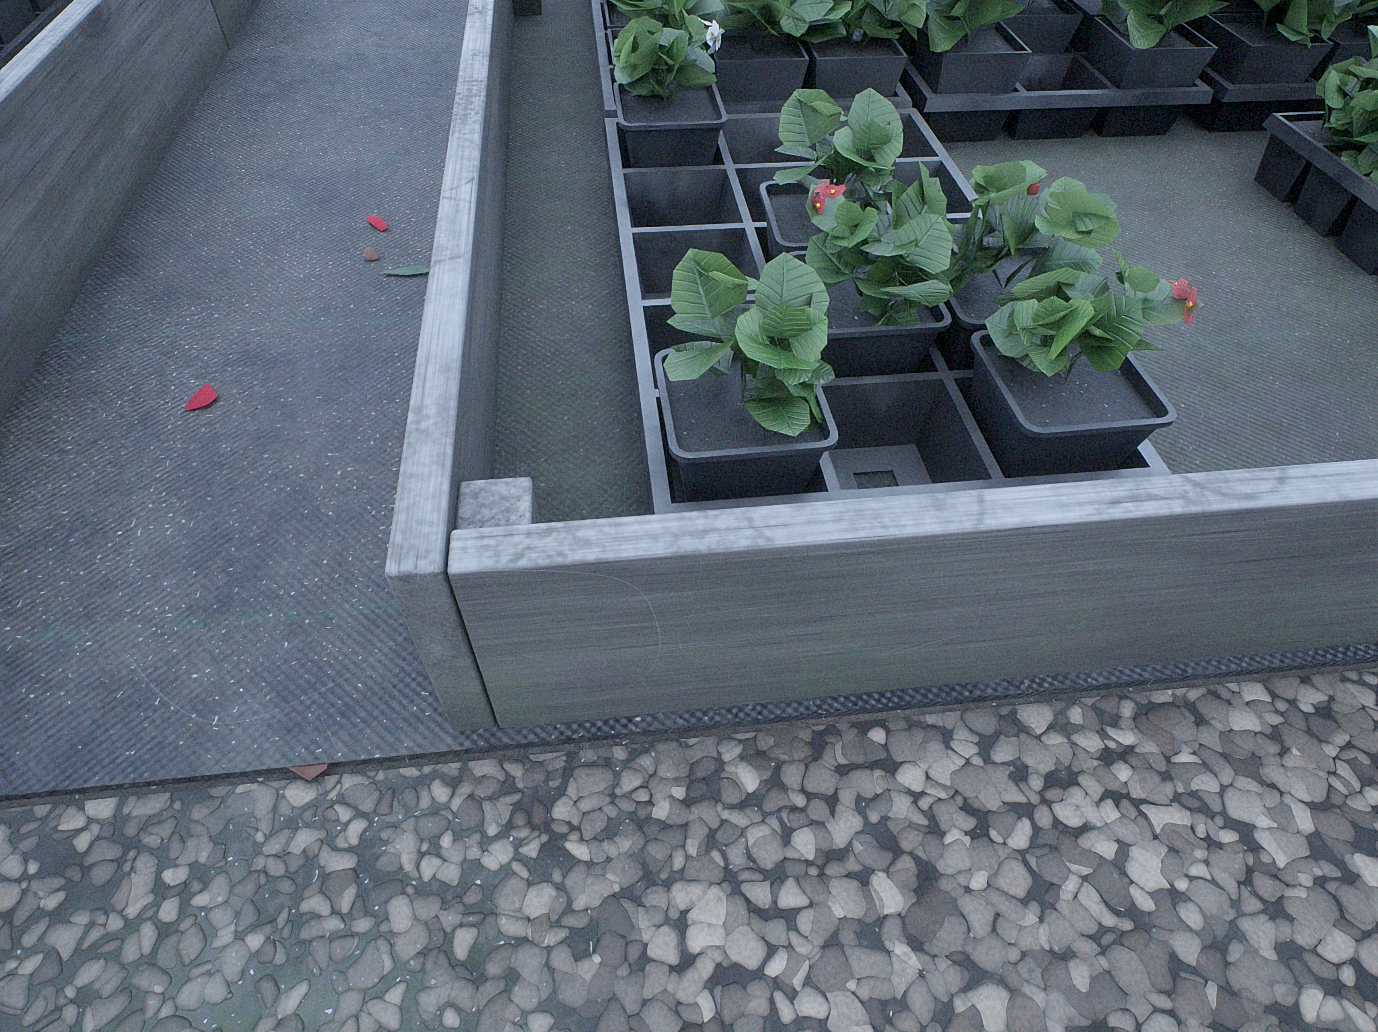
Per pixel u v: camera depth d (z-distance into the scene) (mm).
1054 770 451
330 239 778
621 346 614
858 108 530
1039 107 808
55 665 476
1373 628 489
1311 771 454
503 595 361
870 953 390
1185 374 605
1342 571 433
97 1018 366
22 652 481
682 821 429
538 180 777
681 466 432
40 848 414
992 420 483
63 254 696
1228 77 837
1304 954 393
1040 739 463
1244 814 437
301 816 427
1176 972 387
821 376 422
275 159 879
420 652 390
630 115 691
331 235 783
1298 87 827
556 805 433
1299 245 726
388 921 395
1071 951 392
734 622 400
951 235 515
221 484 571
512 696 430
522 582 355
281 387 638
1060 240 495
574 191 765
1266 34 843
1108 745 461
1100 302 418
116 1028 364
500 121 758
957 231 517
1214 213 760
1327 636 490
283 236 780
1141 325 419
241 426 609
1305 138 733
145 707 459
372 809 430
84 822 423
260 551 533
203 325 688
